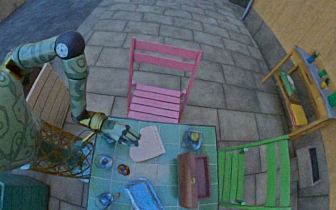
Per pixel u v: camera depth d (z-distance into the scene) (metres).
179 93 1.086
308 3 1.135
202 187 0.543
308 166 0.954
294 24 1.532
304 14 1.276
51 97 0.985
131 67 0.921
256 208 0.567
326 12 0.864
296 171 1.150
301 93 1.468
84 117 0.362
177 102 1.044
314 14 1.085
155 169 0.567
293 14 1.508
